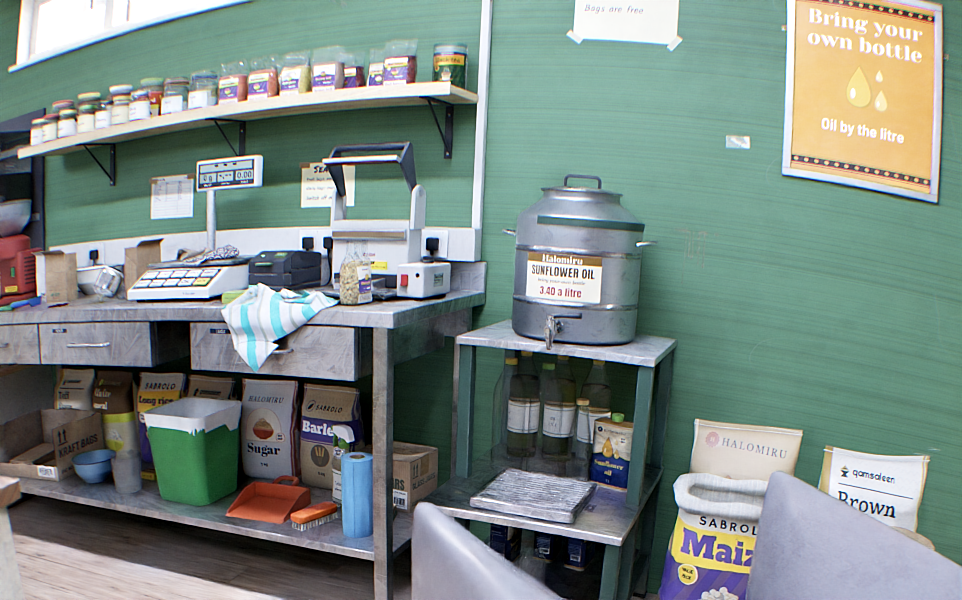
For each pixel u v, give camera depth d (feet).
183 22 7.392
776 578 4.240
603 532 6.191
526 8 6.335
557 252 6.163
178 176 8.279
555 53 6.467
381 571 7.140
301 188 7.887
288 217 8.079
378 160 6.451
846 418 7.011
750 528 5.976
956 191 5.741
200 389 8.744
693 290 7.046
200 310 6.584
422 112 7.130
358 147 6.646
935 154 5.639
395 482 7.925
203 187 7.611
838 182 6.100
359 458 7.290
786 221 6.466
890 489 6.473
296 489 8.132
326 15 6.927
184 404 8.314
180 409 8.272
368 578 8.482
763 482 6.462
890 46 5.355
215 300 6.968
